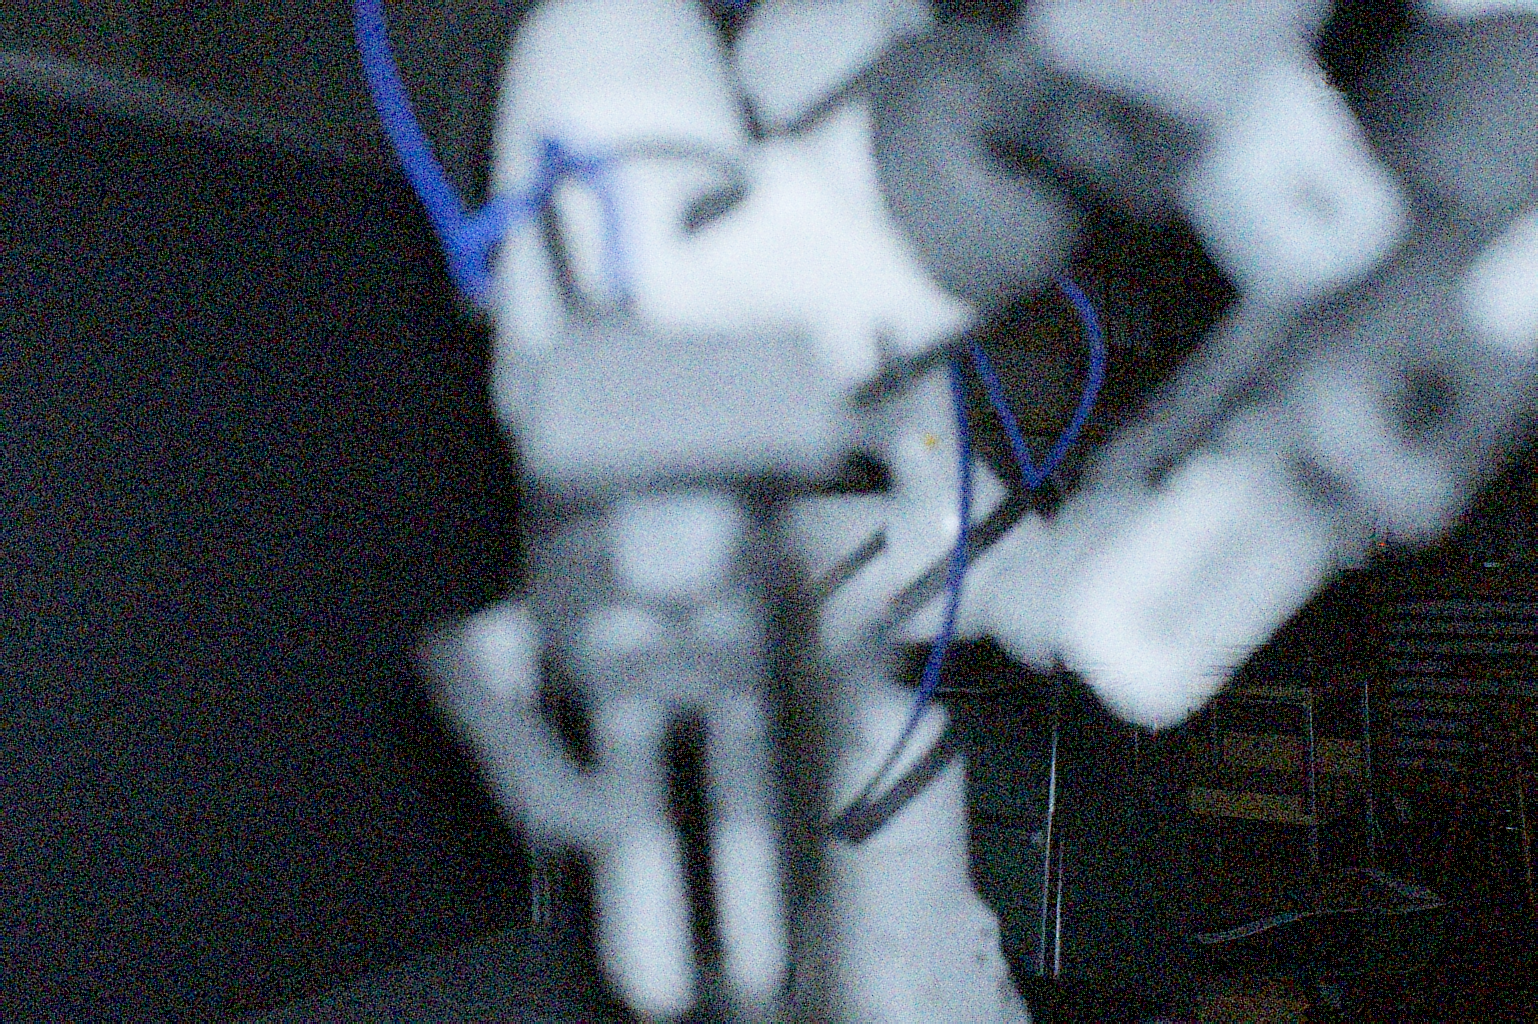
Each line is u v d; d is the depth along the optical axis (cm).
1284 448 21.3
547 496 28.8
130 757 100.7
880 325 38.1
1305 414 19.7
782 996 97.9
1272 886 284.7
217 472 107.5
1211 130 24.7
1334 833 379.7
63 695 96.9
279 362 112.5
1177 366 357.5
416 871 121.7
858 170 43.4
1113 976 219.1
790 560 35.2
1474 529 491.2
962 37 43.7
